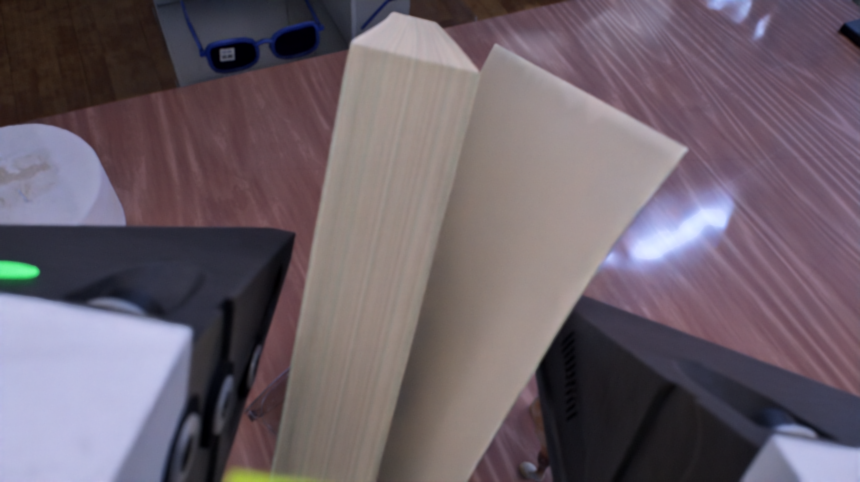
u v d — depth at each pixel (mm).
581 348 84
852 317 579
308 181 627
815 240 628
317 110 684
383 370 82
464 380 107
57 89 1838
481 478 475
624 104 723
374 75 69
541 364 100
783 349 555
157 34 2006
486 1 2225
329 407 84
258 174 628
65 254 60
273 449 476
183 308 51
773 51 799
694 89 747
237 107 679
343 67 727
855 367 550
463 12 2180
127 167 622
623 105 722
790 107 740
